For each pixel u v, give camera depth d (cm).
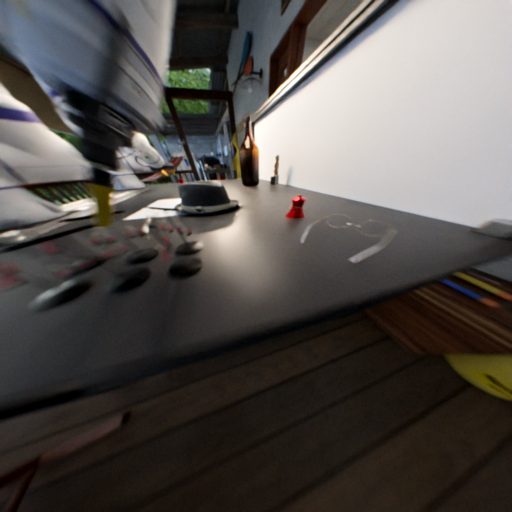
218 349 51.0
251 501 36.2
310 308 15.2
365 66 39.9
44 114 173.8
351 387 53.5
